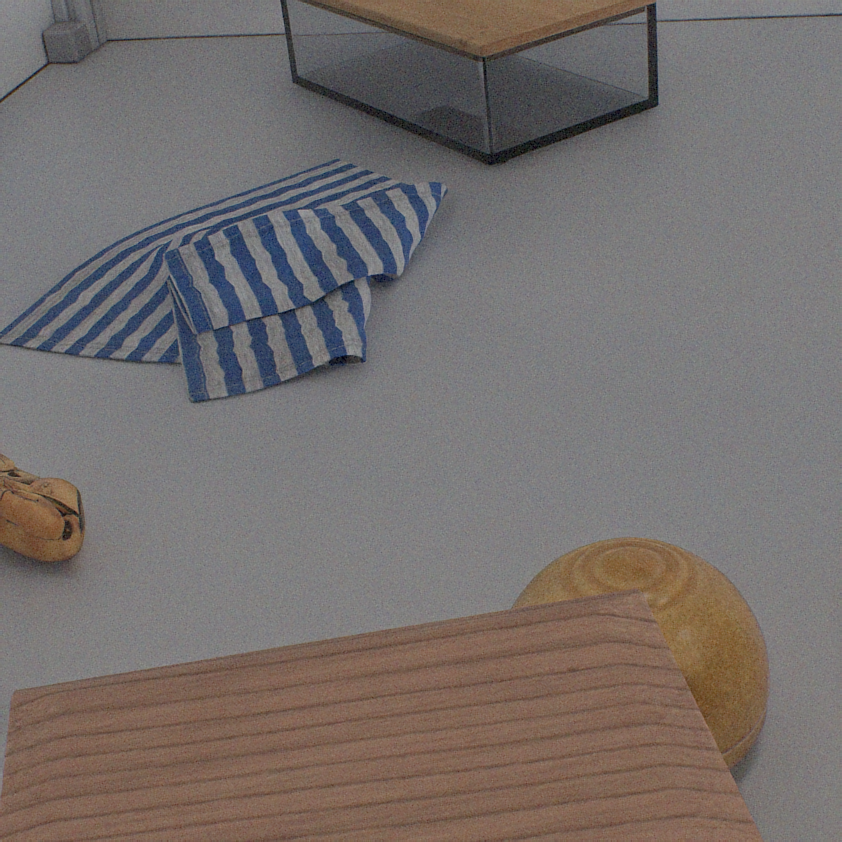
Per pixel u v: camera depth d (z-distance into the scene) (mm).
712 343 494
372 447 459
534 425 461
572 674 228
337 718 225
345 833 205
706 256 549
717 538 403
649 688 225
